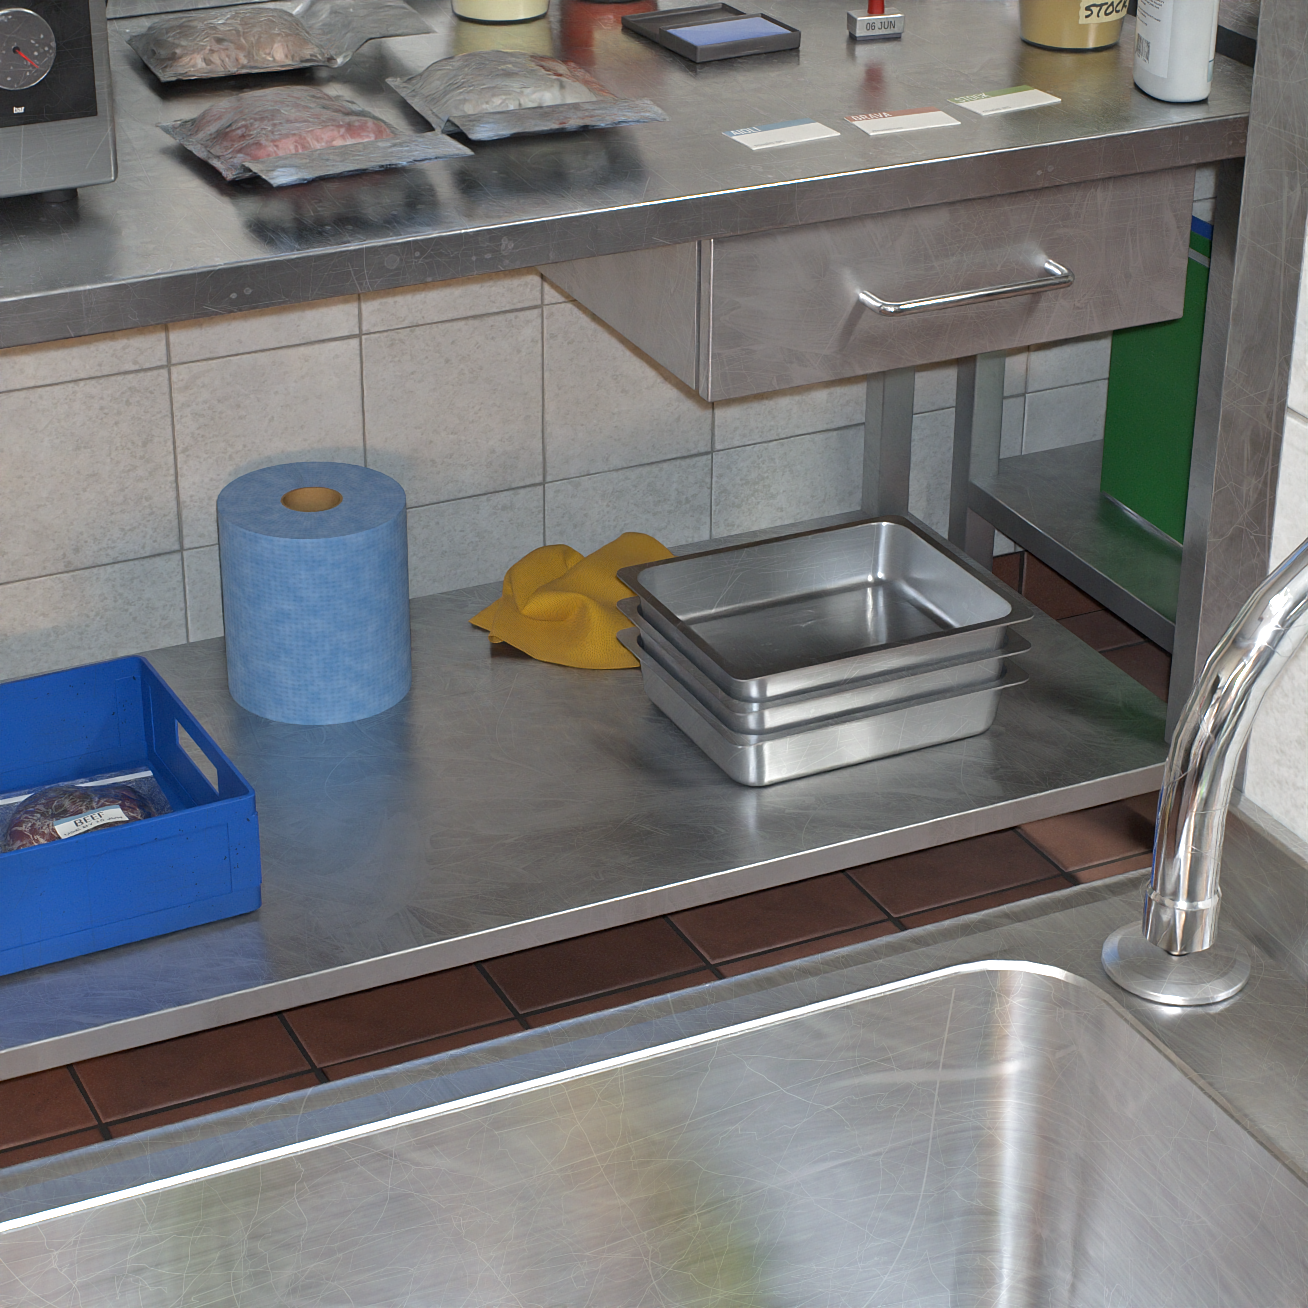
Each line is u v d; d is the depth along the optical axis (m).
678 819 2.792
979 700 2.907
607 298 2.609
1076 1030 1.388
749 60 2.704
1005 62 2.705
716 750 2.858
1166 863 1.012
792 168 2.429
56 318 2.177
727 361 2.461
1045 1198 1.430
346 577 2.885
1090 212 2.560
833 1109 1.383
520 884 2.687
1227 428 1.367
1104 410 3.554
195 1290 1.264
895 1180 1.417
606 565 3.195
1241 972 1.374
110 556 3.061
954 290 2.532
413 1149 1.286
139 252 2.239
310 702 2.938
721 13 2.833
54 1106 2.757
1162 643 3.120
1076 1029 1.387
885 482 3.367
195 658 3.073
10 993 2.526
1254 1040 1.335
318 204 2.340
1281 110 1.287
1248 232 1.325
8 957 2.534
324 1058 2.830
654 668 2.920
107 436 3.004
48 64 2.248
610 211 2.342
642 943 3.011
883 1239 1.428
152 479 3.046
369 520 2.897
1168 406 3.229
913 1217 1.432
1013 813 2.835
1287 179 1.292
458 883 2.688
